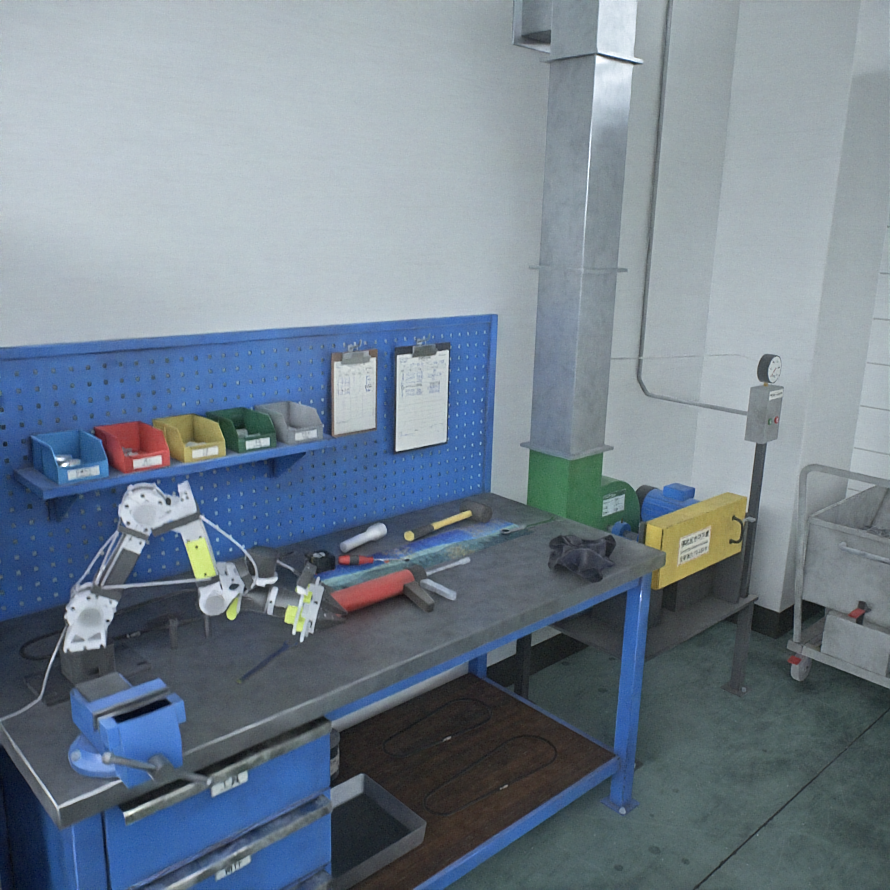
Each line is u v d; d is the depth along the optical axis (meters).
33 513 1.919
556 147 2.631
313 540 2.459
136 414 2.037
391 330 2.522
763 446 3.075
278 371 2.284
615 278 2.752
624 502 3.049
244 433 2.165
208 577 1.695
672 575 2.805
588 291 2.670
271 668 1.749
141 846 1.463
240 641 1.857
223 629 1.909
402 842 2.143
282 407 2.290
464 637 1.909
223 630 1.905
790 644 3.341
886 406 3.800
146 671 1.720
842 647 3.187
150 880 1.490
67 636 1.679
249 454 2.053
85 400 1.948
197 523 1.658
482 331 2.784
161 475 1.907
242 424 2.217
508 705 2.858
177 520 1.642
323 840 1.760
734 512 3.019
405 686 1.859
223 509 2.253
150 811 1.422
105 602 1.639
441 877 2.100
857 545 3.138
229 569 1.752
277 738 1.605
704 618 3.048
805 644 3.312
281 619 1.965
